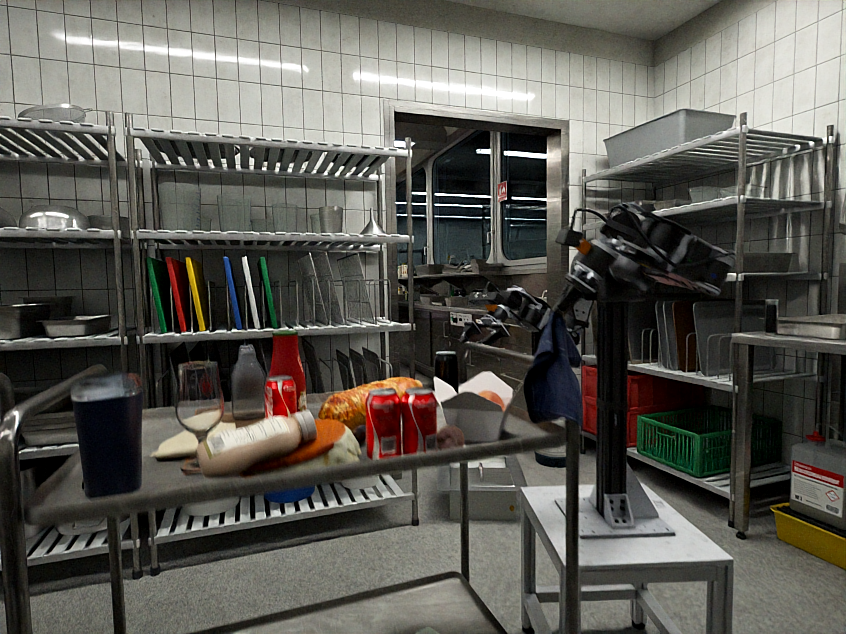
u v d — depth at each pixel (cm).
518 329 379.4
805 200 232.7
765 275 244.4
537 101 304.2
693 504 248.5
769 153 257.9
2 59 214.2
